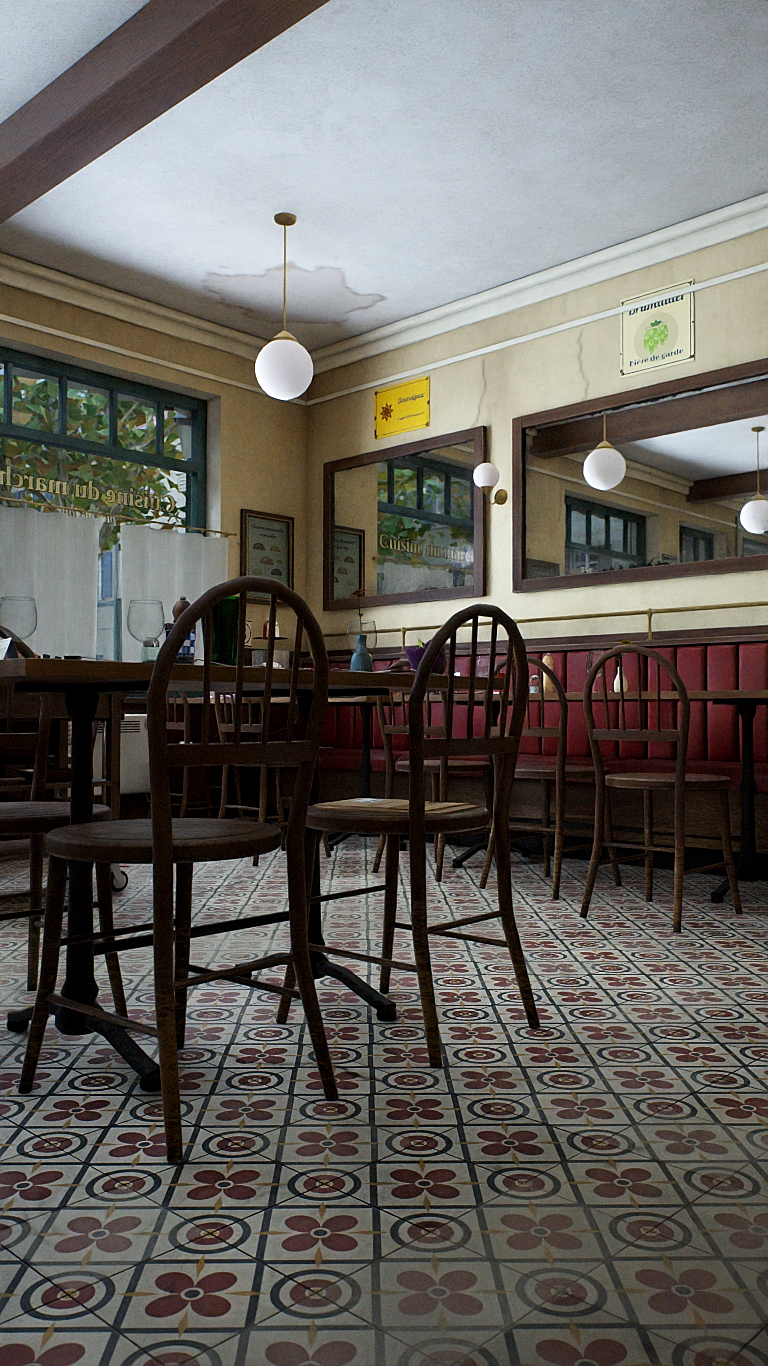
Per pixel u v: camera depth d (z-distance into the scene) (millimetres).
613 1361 1091
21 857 3670
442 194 4767
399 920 3420
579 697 4071
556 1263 1286
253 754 1739
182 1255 1303
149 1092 1862
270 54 3758
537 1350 1110
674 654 4966
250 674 1931
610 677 5189
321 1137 1667
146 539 5939
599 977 2685
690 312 5061
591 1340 1128
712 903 3743
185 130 4250
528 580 5650
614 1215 1410
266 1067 1996
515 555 5712
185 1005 2095
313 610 6884
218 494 6461
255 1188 1487
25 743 2496
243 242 5258
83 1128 1700
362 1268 1273
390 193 4759
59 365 5838
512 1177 1524
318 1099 1831
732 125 4203
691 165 4510
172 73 3540
